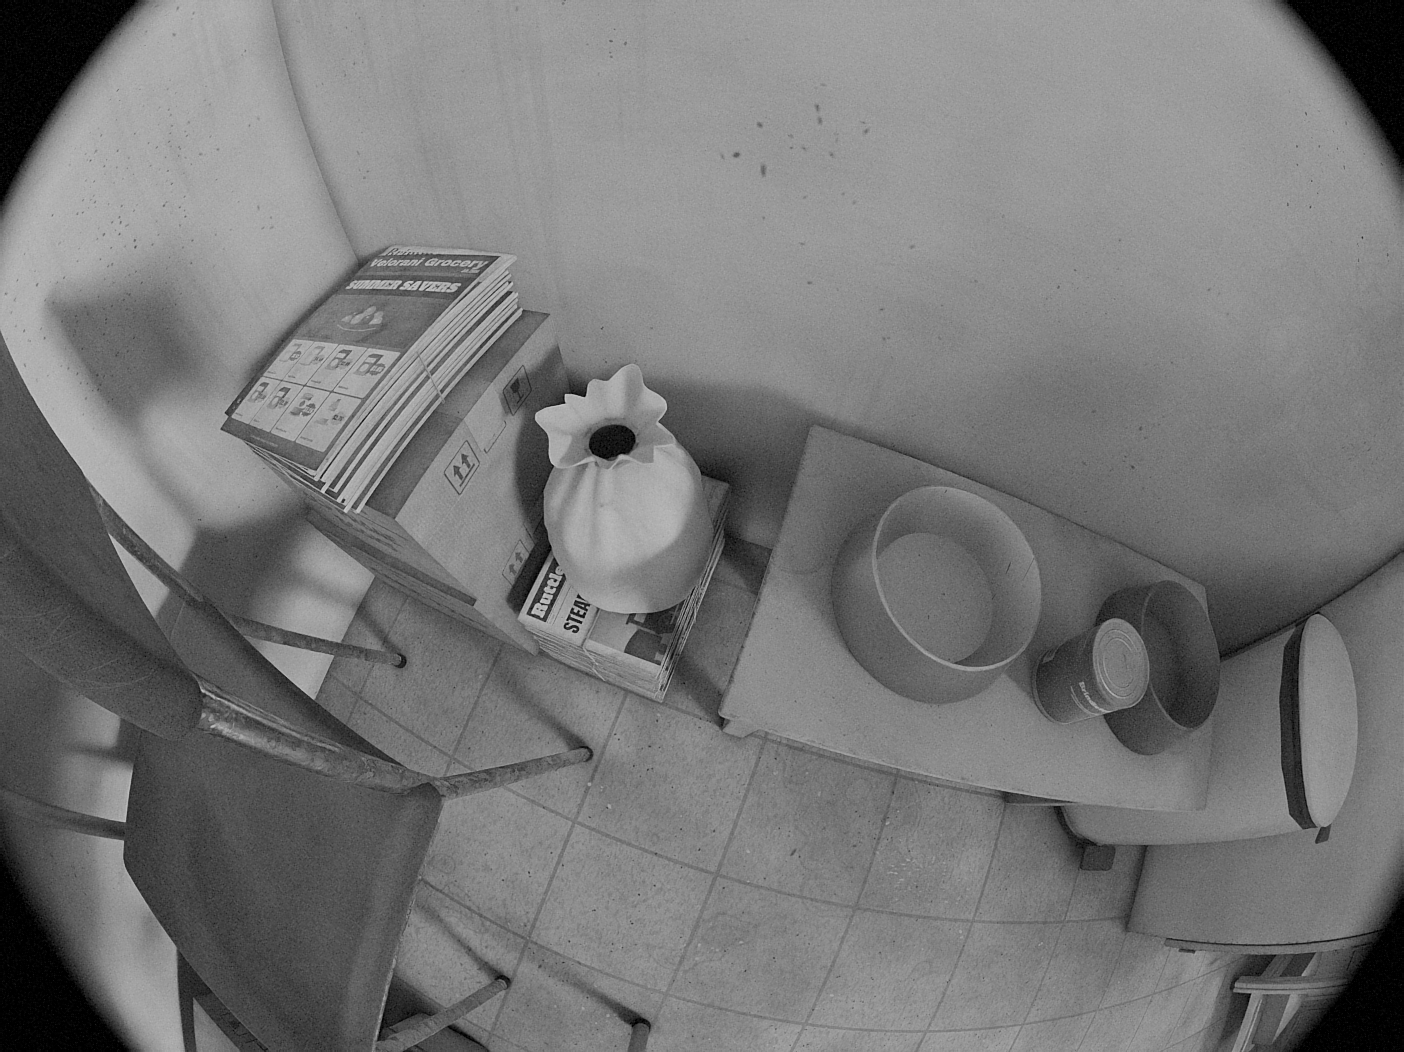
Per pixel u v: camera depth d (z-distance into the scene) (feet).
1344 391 0.474
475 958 1.610
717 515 2.125
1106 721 1.095
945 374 1.373
